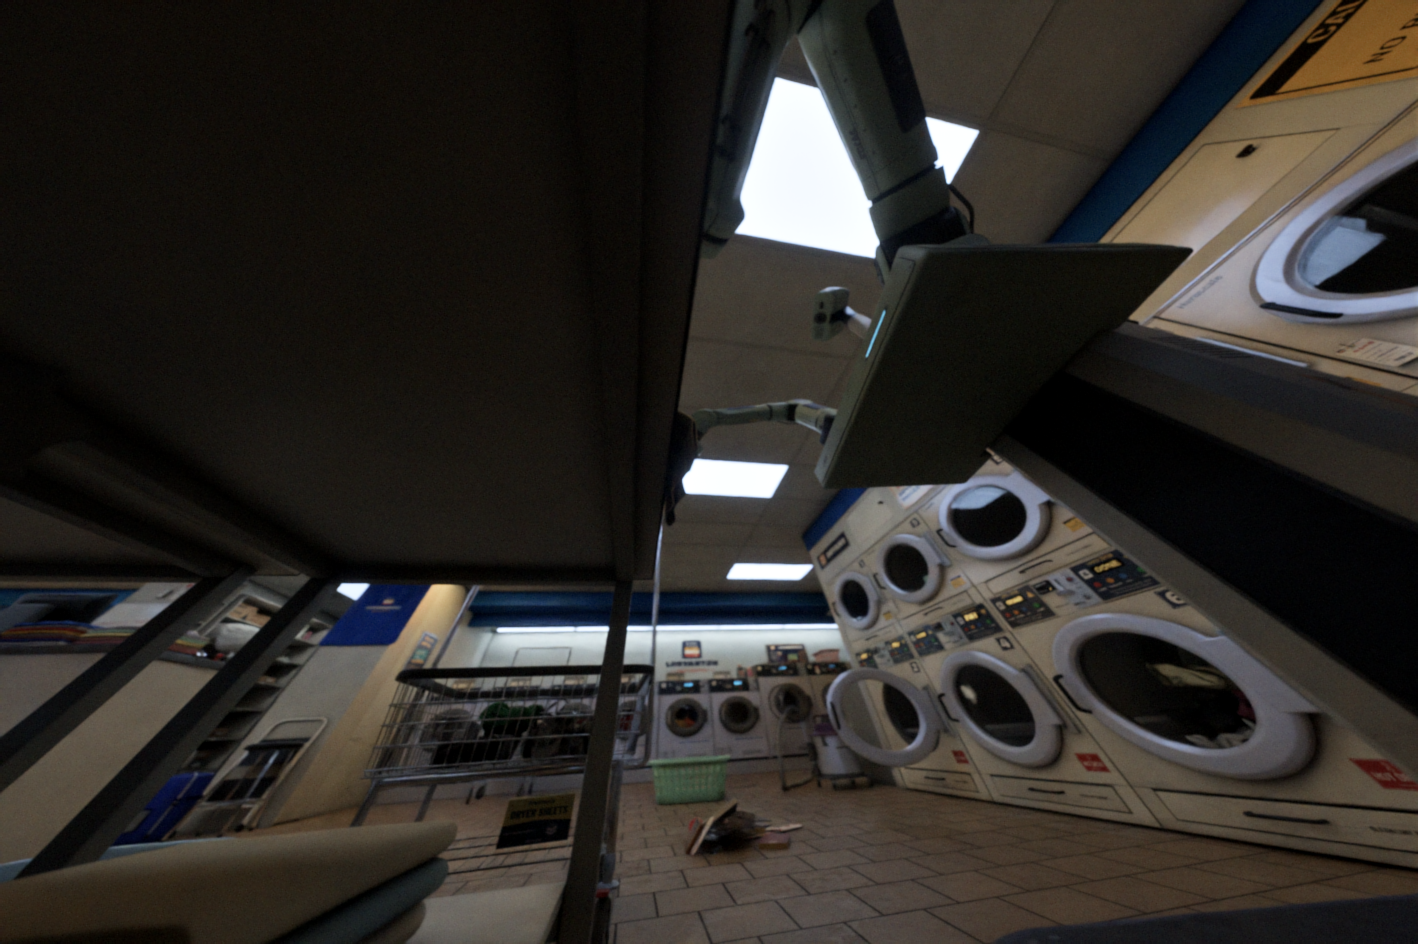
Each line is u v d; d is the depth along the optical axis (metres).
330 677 3.352
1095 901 0.821
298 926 0.249
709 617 6.018
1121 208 1.528
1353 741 0.943
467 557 0.781
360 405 0.432
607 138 0.226
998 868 1.038
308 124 0.240
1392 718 0.296
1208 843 1.124
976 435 0.649
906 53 0.414
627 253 0.280
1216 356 0.408
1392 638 0.294
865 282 1.943
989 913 0.800
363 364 0.388
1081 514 0.526
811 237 1.748
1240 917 0.287
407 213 0.282
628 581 0.848
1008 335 0.483
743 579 5.523
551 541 0.742
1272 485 0.350
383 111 0.237
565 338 0.376
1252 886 0.843
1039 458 0.585
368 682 3.406
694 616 5.991
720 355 2.265
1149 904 0.794
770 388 2.503
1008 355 0.510
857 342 2.242
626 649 6.390
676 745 4.218
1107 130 1.488
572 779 3.822
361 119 0.240
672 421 0.482
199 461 0.496
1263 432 0.353
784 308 2.037
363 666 3.463
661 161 0.265
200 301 0.327
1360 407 0.312
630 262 0.286
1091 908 0.793
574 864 0.481
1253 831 1.080
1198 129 1.320
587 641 6.398
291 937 0.236
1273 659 0.357
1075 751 1.527
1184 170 1.357
